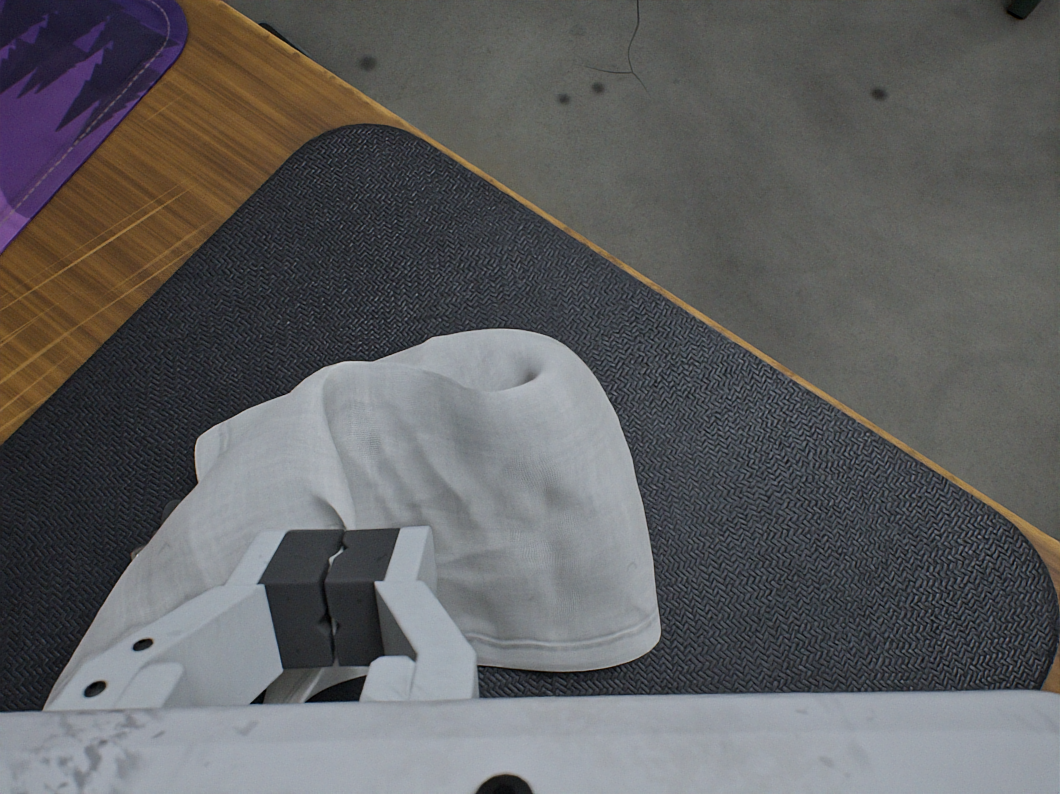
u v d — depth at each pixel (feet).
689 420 0.621
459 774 0.218
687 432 0.618
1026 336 3.815
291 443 0.432
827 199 4.040
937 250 3.958
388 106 4.159
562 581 0.497
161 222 0.672
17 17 0.734
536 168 4.058
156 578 0.444
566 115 4.170
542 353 0.471
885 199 4.049
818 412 0.626
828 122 4.197
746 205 4.017
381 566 0.362
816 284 3.879
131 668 0.294
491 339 0.504
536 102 4.192
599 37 4.344
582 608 0.510
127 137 0.699
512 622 0.526
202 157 0.694
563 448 0.453
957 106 4.250
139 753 0.227
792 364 3.736
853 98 4.251
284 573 0.358
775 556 0.588
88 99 0.707
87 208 0.674
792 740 0.227
